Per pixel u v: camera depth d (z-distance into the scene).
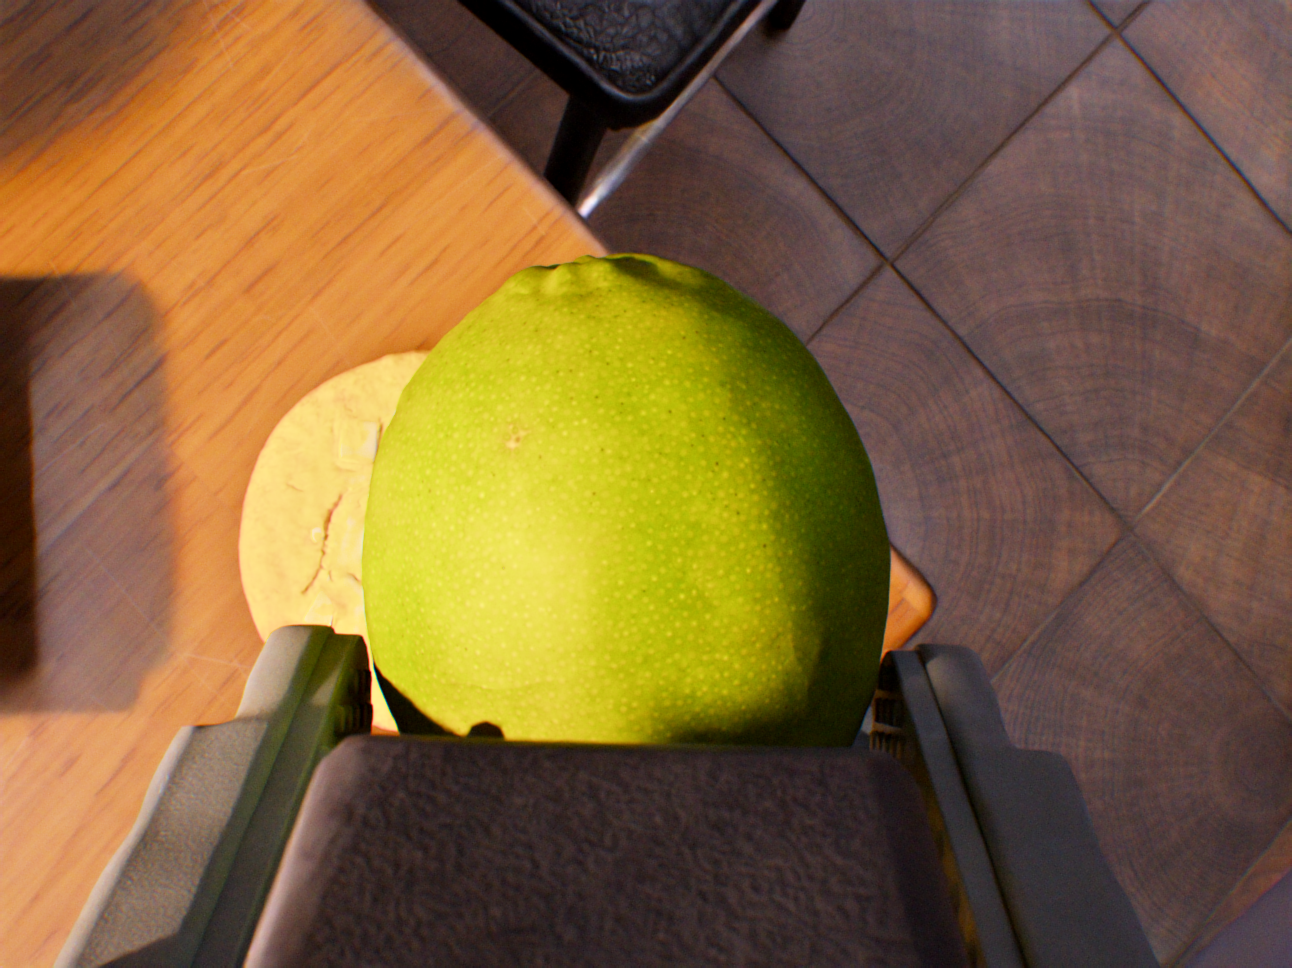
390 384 0.356
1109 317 1.396
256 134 0.362
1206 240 1.418
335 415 0.353
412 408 0.163
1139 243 1.404
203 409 0.358
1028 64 1.391
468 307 0.370
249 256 0.361
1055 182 1.391
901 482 1.353
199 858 0.129
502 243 0.372
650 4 0.654
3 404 0.349
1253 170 1.431
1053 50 1.396
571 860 0.072
